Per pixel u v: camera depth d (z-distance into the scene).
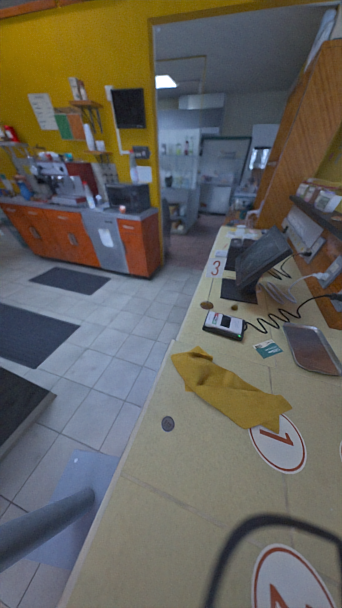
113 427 1.094
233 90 4.018
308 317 0.606
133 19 1.264
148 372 1.383
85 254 2.448
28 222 2.354
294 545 0.209
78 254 2.496
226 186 5.116
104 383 1.308
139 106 1.529
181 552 0.203
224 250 1.028
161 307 2.022
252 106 4.281
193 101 4.328
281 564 0.198
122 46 1.365
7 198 2.215
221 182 5.060
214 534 0.213
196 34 2.296
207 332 0.541
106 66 1.465
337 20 0.832
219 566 0.077
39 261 2.846
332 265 0.618
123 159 1.895
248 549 0.205
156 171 1.884
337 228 0.588
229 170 5.246
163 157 3.613
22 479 0.918
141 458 0.263
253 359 0.468
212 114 4.292
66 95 1.678
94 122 1.752
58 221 2.171
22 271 2.579
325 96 0.922
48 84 1.664
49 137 1.982
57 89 1.669
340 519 0.225
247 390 0.342
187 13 1.190
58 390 1.264
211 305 0.635
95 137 1.838
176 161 3.586
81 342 1.601
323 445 0.282
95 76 1.526
